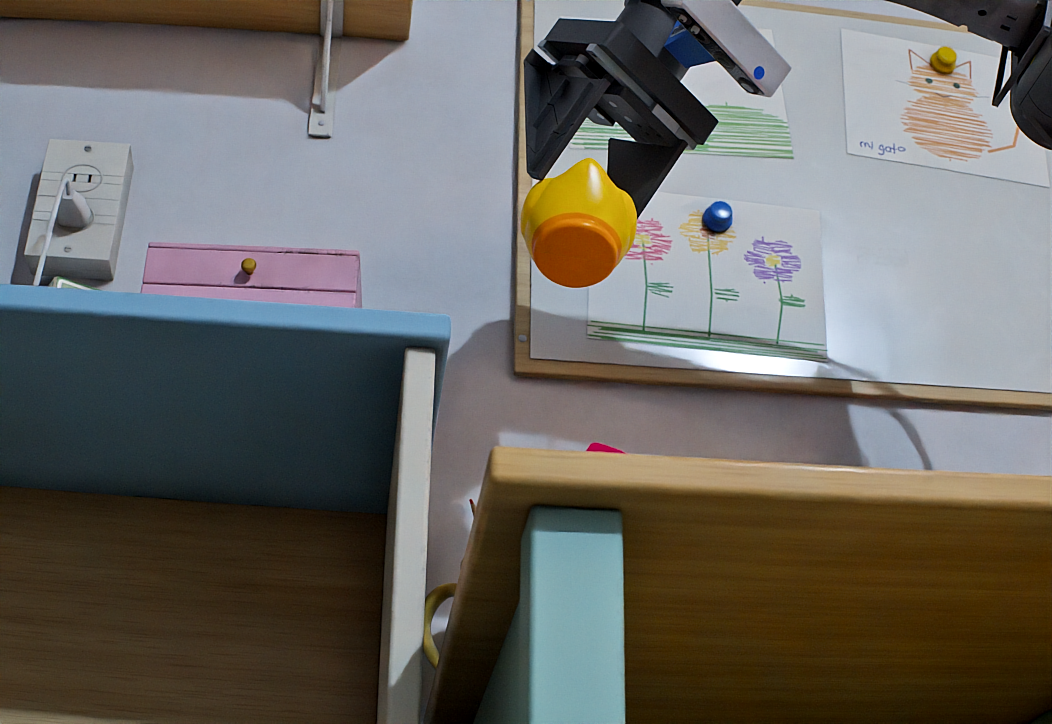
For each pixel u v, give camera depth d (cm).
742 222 127.5
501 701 80.8
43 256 108.7
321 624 106.2
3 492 107.7
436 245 124.2
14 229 120.0
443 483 114.2
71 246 116.0
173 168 124.7
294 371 90.8
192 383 92.4
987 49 141.4
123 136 125.6
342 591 107.6
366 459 102.2
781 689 91.2
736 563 70.9
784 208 128.7
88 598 104.8
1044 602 76.8
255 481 106.0
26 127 124.9
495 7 137.3
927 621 79.3
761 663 86.0
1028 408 123.4
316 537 109.4
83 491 108.5
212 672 103.5
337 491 107.3
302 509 110.3
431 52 133.9
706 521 66.1
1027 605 77.2
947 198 131.8
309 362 89.7
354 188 125.9
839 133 133.7
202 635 104.7
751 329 122.5
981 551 69.7
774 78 89.6
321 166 126.6
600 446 70.1
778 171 130.7
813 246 127.2
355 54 132.7
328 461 102.6
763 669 87.2
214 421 97.3
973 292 127.3
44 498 107.9
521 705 62.6
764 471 64.1
